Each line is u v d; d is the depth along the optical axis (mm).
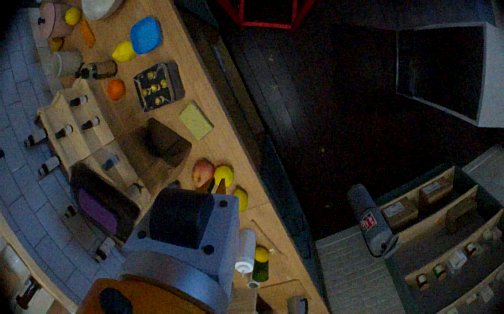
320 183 1697
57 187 453
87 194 299
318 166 1627
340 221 1878
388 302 1095
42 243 336
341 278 1506
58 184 460
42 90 430
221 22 1188
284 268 875
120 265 606
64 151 461
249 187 683
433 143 1435
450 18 908
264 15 1156
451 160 1485
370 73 1262
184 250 99
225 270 102
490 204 869
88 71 400
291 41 1225
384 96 1322
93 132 543
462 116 635
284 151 1589
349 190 1695
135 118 595
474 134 1320
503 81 406
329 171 1640
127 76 531
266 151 1078
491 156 1272
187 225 100
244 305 872
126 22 451
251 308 842
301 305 927
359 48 1192
